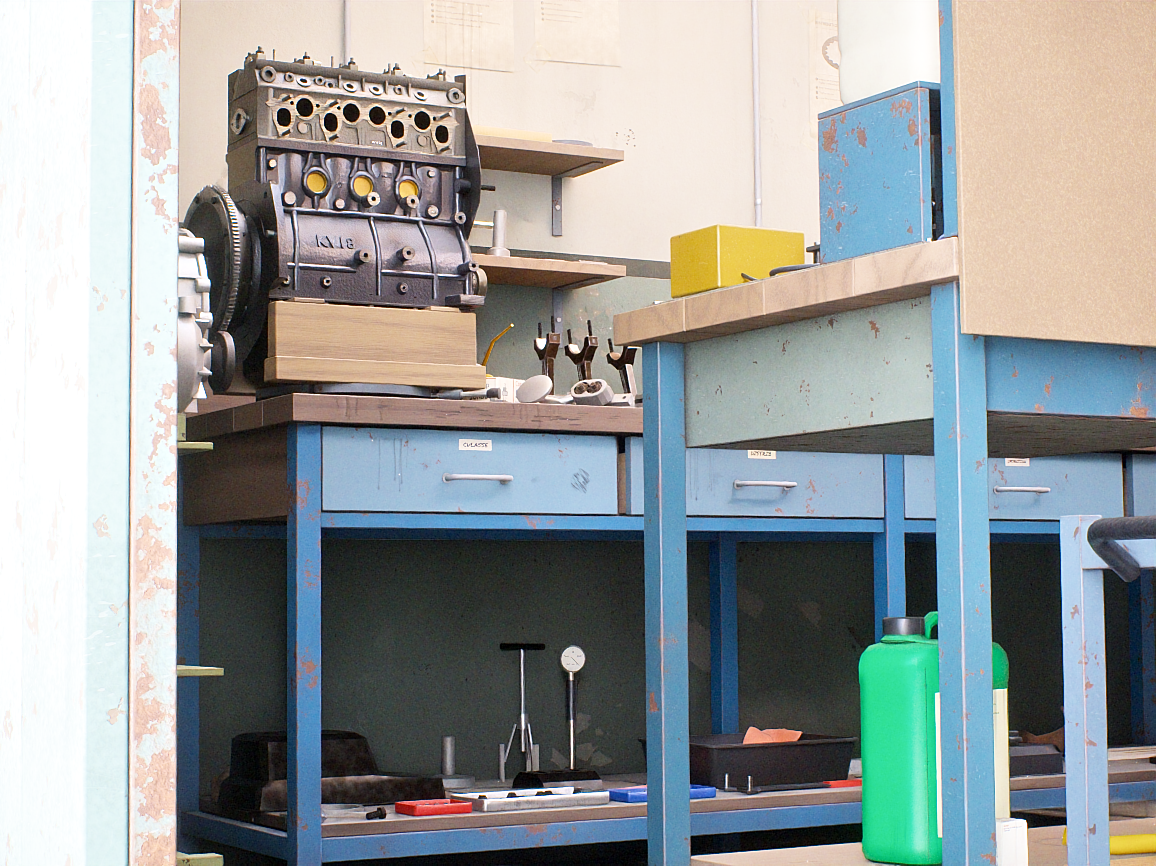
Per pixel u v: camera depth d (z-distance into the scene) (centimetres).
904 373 234.1
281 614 424.9
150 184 107.7
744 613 478.9
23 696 113.1
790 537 475.8
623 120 472.5
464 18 454.5
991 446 274.5
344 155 381.0
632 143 473.2
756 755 418.7
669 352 270.8
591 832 379.8
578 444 383.6
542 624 453.5
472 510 372.2
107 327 106.3
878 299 234.8
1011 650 516.0
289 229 373.3
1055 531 438.0
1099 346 232.8
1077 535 211.9
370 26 443.7
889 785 257.7
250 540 422.8
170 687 106.4
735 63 488.4
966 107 218.2
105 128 106.9
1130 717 533.5
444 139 392.6
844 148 237.7
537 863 447.1
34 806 110.8
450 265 386.6
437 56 450.7
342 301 374.6
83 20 107.6
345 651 431.0
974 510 220.0
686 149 480.1
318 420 356.1
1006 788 264.1
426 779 395.3
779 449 276.3
